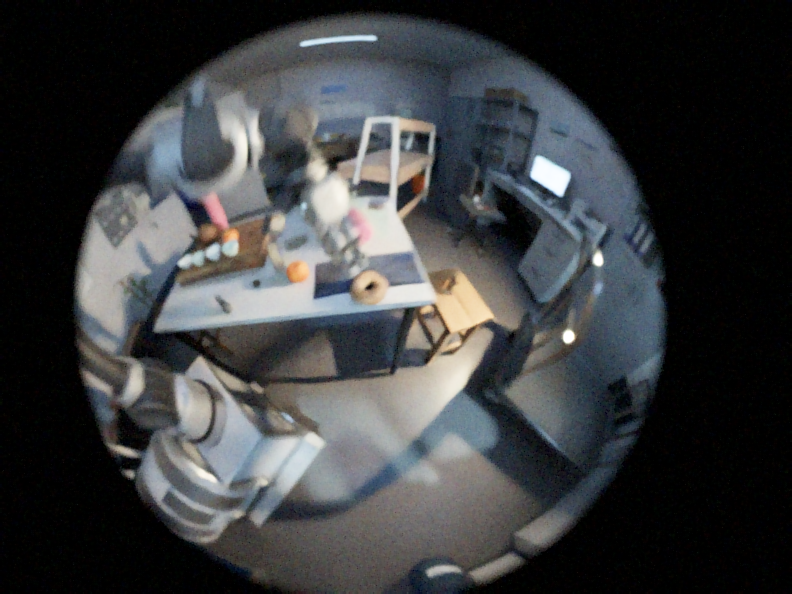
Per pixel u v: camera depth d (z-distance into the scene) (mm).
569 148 706
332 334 1234
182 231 1500
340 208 246
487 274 1547
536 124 913
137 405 142
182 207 1402
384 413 942
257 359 1122
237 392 532
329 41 744
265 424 464
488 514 505
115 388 105
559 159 914
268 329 1258
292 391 1010
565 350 390
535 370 528
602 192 584
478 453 758
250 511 452
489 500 564
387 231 627
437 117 2614
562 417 554
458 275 905
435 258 1661
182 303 470
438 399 972
